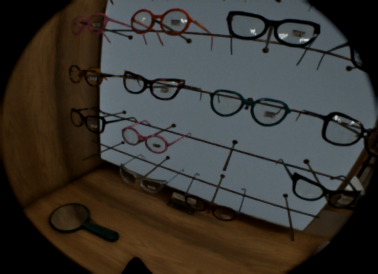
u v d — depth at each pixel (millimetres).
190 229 488
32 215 402
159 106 506
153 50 454
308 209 437
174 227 487
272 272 364
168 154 553
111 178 656
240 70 392
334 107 341
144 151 588
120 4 441
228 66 399
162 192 631
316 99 351
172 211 548
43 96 409
